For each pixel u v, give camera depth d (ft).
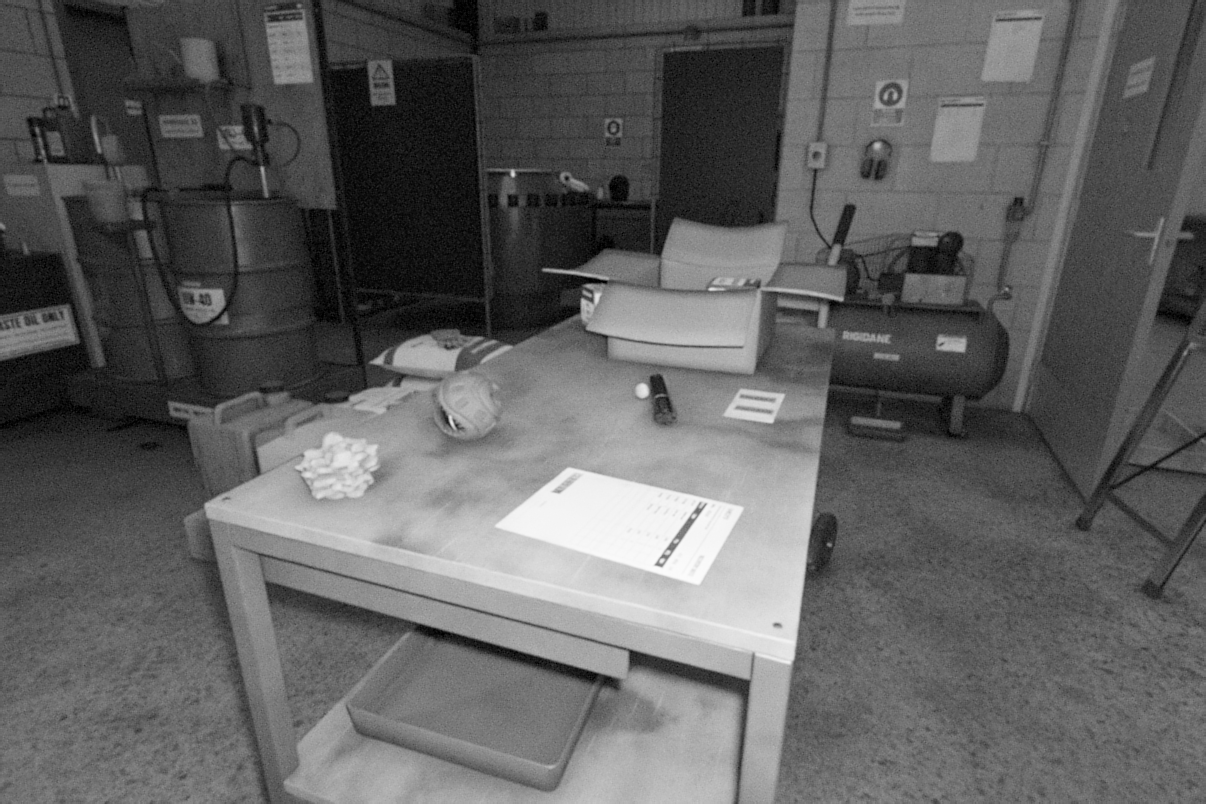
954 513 8.002
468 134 14.444
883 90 10.637
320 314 18.620
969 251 10.934
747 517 2.152
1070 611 6.221
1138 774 4.532
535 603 1.830
